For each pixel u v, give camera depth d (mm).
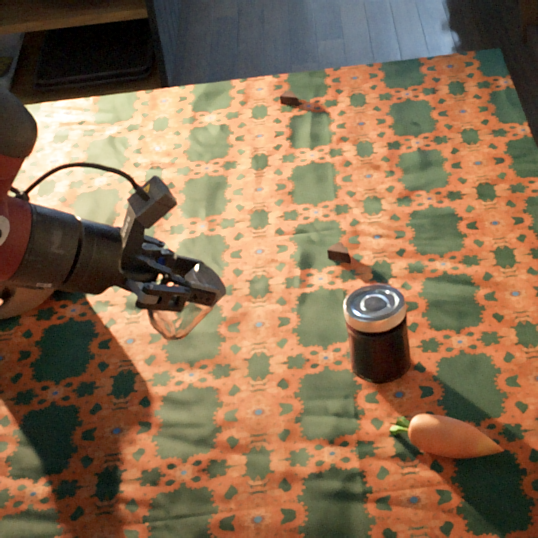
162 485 1541
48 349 1786
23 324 1842
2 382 1737
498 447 1490
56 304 1874
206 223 2013
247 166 2149
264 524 1472
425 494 1484
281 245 1939
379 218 1973
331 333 1747
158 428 1625
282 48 4204
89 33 4086
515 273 1819
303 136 2215
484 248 1878
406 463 1528
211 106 2346
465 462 1520
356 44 4172
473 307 1763
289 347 1731
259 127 2259
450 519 1449
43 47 3973
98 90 3795
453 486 1490
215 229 1996
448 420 1520
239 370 1702
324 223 1977
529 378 1631
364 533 1445
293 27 4335
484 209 1965
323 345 1727
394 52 4093
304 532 1455
